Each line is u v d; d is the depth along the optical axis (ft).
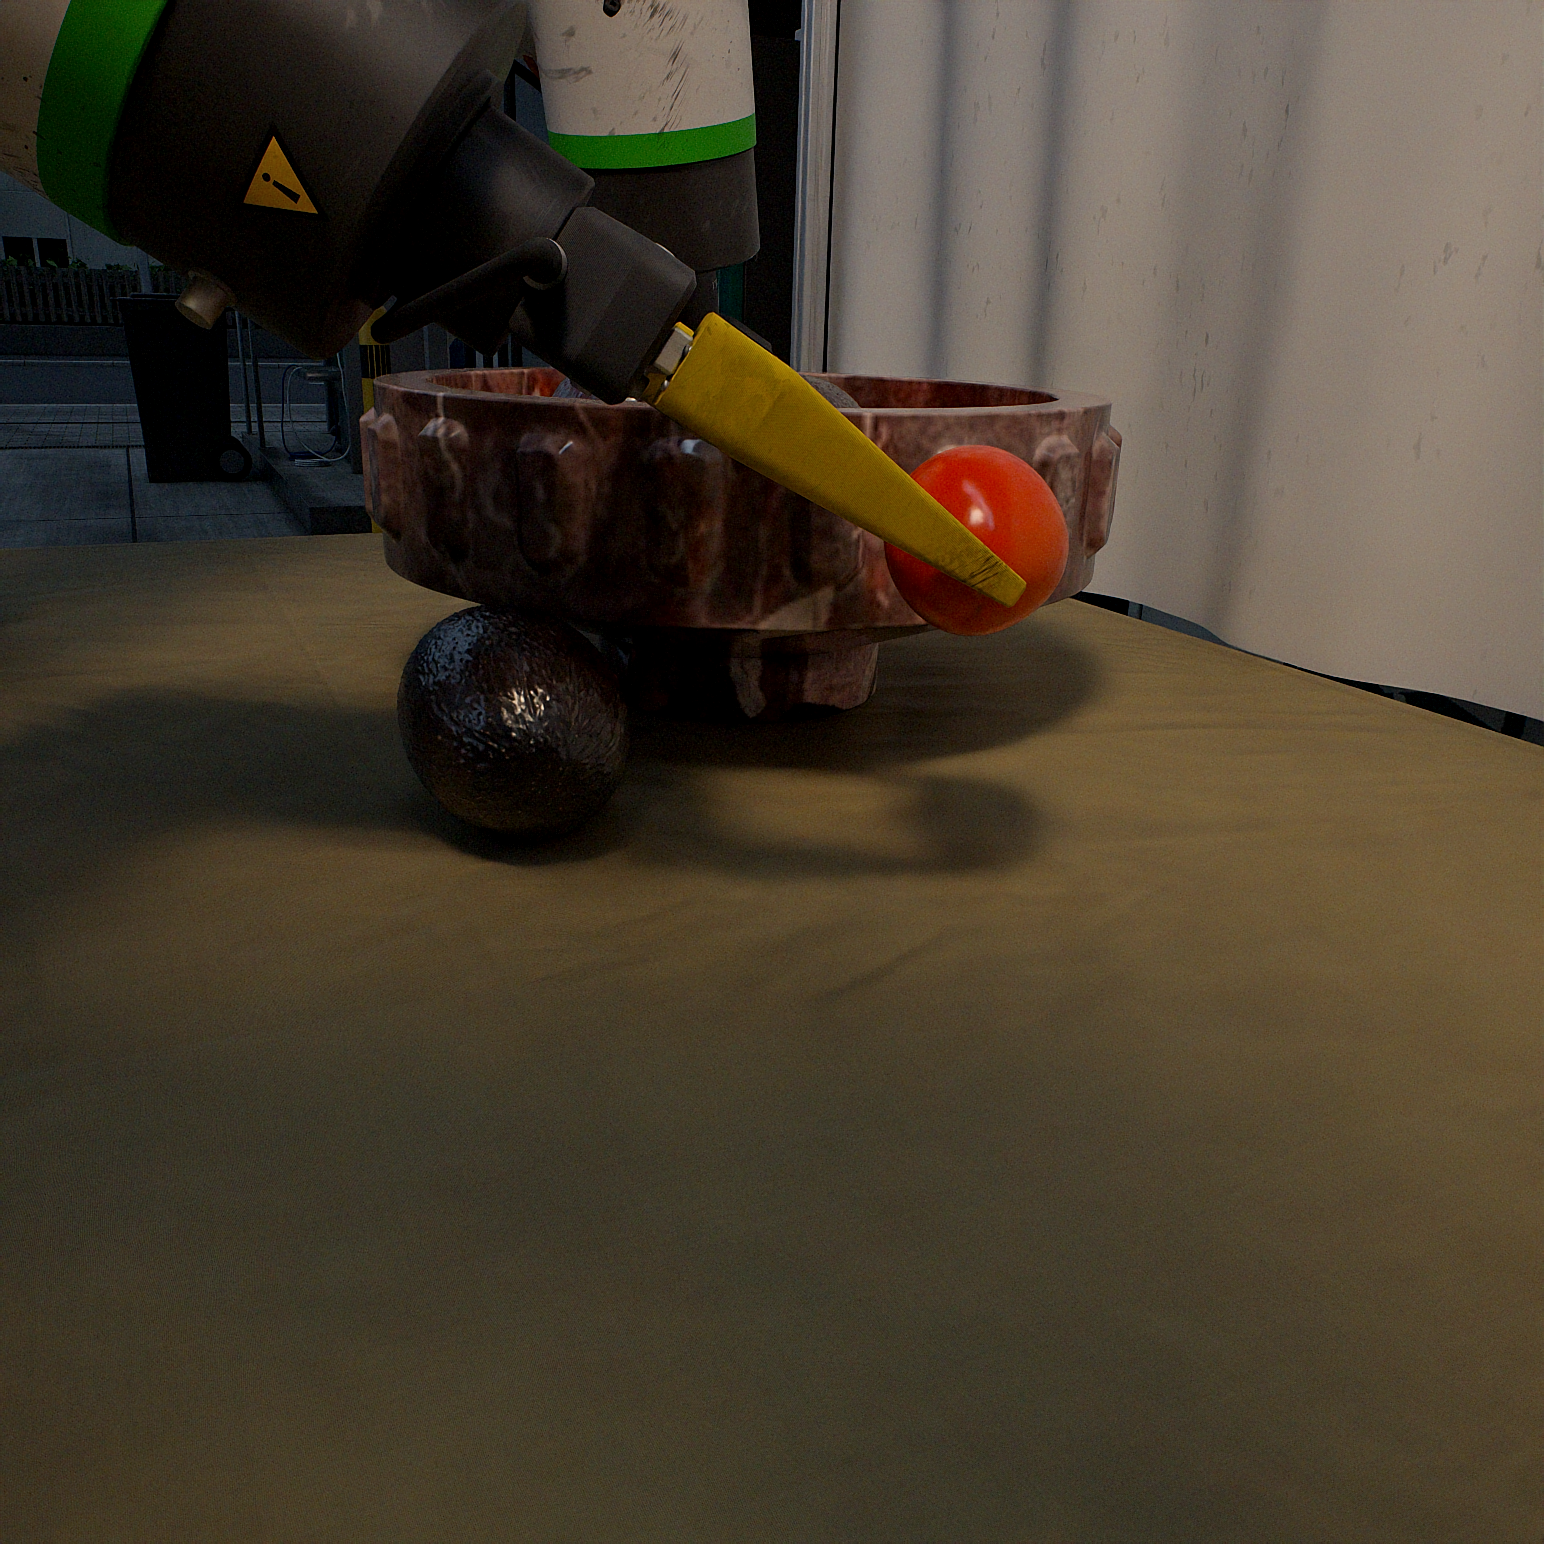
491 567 1.505
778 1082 0.962
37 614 2.271
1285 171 2.106
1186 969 1.149
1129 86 2.434
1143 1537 0.611
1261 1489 0.638
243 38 0.887
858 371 3.372
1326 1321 0.747
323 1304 0.737
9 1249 0.772
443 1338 0.716
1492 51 1.812
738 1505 0.621
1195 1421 0.677
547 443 1.409
